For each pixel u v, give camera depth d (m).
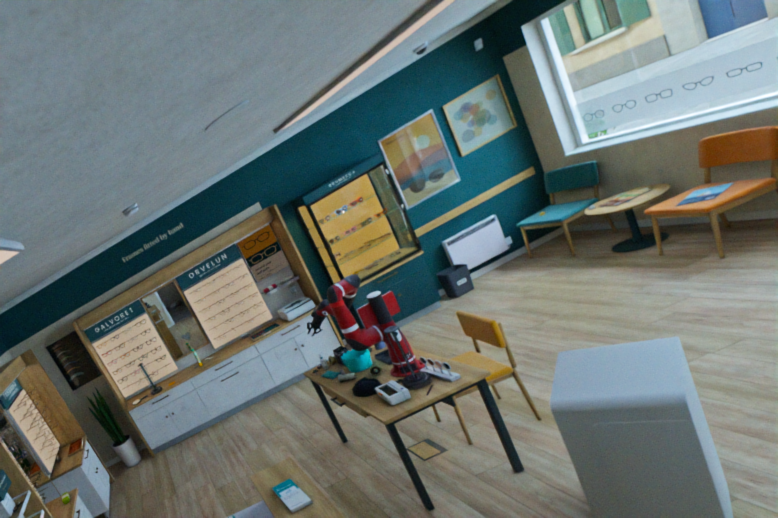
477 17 4.715
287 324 5.219
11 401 4.935
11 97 0.601
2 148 0.752
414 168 5.128
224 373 5.432
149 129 1.221
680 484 1.819
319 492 1.969
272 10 0.871
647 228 4.367
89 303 5.716
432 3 1.931
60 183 1.225
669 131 3.850
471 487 2.852
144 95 0.917
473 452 3.089
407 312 5.185
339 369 3.578
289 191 5.264
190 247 5.480
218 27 0.792
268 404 5.341
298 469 2.189
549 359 3.494
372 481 3.351
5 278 2.763
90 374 5.939
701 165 3.667
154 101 0.998
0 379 4.407
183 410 5.575
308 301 5.213
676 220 4.149
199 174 3.751
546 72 4.582
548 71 4.578
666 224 4.238
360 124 5.054
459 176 5.125
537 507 2.511
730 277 3.249
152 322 5.715
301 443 4.273
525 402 3.237
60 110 0.739
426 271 5.065
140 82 0.831
